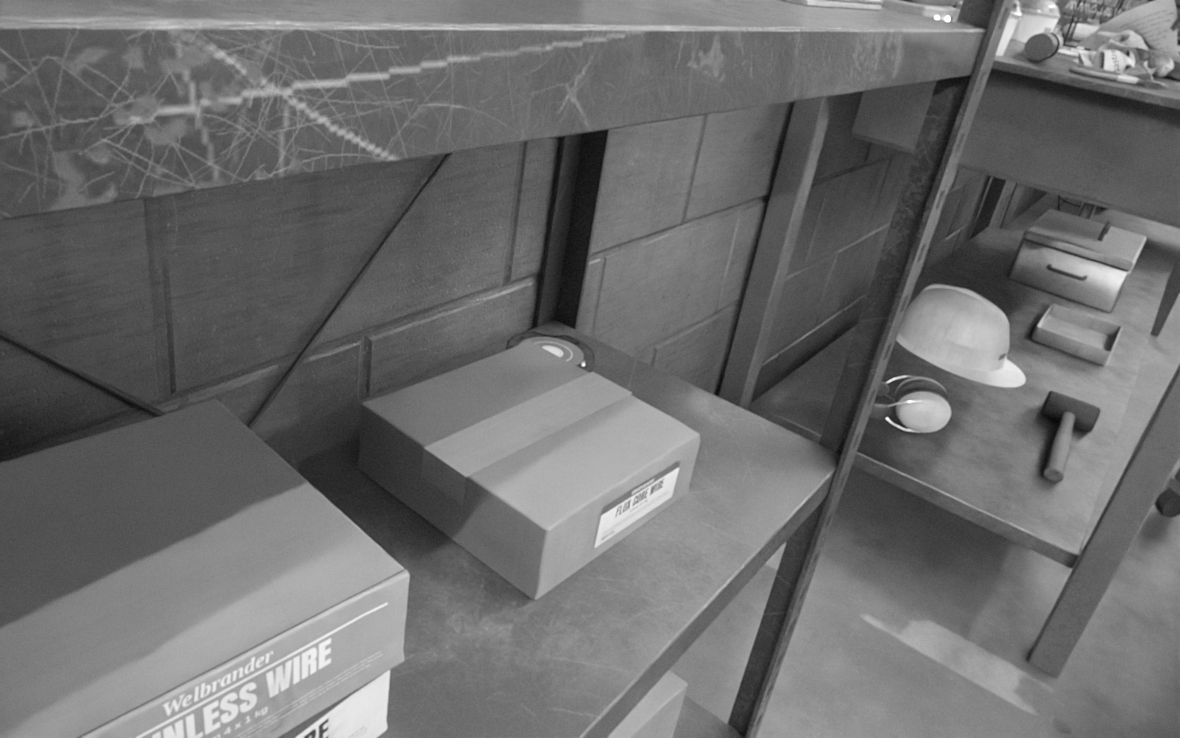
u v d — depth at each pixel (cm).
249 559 44.2
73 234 56.3
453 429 69.7
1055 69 122.0
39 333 57.0
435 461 66.1
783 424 164.8
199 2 18.7
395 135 22.2
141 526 45.1
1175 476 190.8
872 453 157.8
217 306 67.4
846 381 86.3
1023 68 118.2
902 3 128.8
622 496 67.4
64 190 16.1
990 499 150.1
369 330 82.8
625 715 59.0
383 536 66.6
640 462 69.7
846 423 87.6
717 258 143.6
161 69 16.7
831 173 174.7
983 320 195.0
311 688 43.0
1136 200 121.8
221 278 66.7
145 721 35.9
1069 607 137.3
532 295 102.9
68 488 46.8
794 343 198.4
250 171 19.1
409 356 88.7
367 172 74.6
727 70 35.5
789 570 96.6
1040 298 254.4
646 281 125.7
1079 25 209.0
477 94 24.0
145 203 59.8
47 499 45.8
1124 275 247.3
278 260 70.5
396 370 87.9
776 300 156.8
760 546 73.0
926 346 200.7
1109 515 130.1
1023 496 152.7
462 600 61.9
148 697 36.2
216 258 65.7
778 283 154.1
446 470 65.5
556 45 26.0
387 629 45.7
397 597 45.2
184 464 50.1
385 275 81.2
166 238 61.8
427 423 69.8
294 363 75.0
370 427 71.0
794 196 145.9
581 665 58.3
